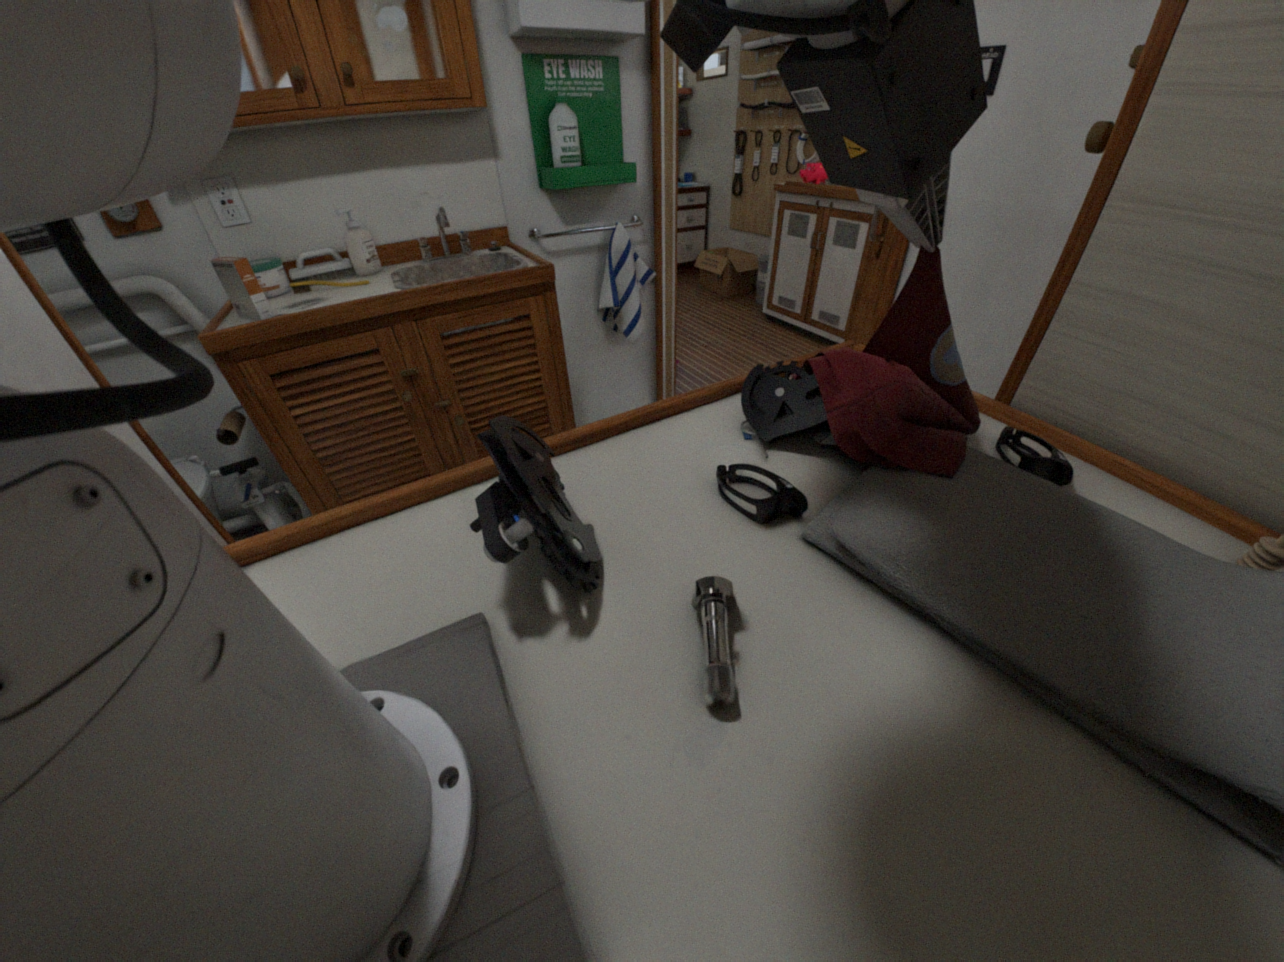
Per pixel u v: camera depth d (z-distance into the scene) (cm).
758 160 329.7
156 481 8.3
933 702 21.2
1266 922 12.9
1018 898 14.8
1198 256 26.9
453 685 21.5
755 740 20.3
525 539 25.2
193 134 8.7
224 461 130.3
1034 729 19.7
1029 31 58.0
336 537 31.9
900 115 19.3
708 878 16.2
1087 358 35.2
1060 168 61.7
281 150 100.8
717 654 22.3
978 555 25.9
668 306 181.9
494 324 114.6
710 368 254.8
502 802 17.4
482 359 117.4
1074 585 23.9
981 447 38.5
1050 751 18.9
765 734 20.5
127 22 6.2
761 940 14.6
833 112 21.3
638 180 152.6
